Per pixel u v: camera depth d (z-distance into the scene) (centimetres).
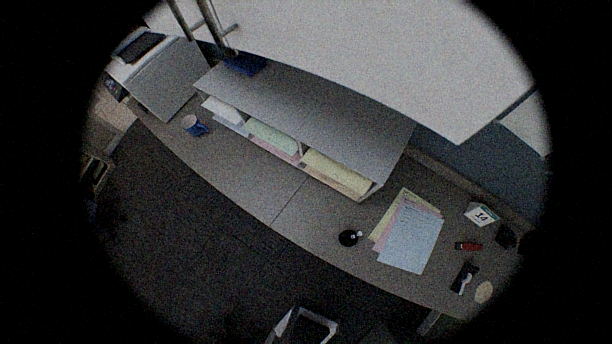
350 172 59.5
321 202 80.5
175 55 75.7
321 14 16.3
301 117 56.8
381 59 18.2
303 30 19.6
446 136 22.1
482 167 62.7
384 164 51.1
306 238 75.2
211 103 71.8
